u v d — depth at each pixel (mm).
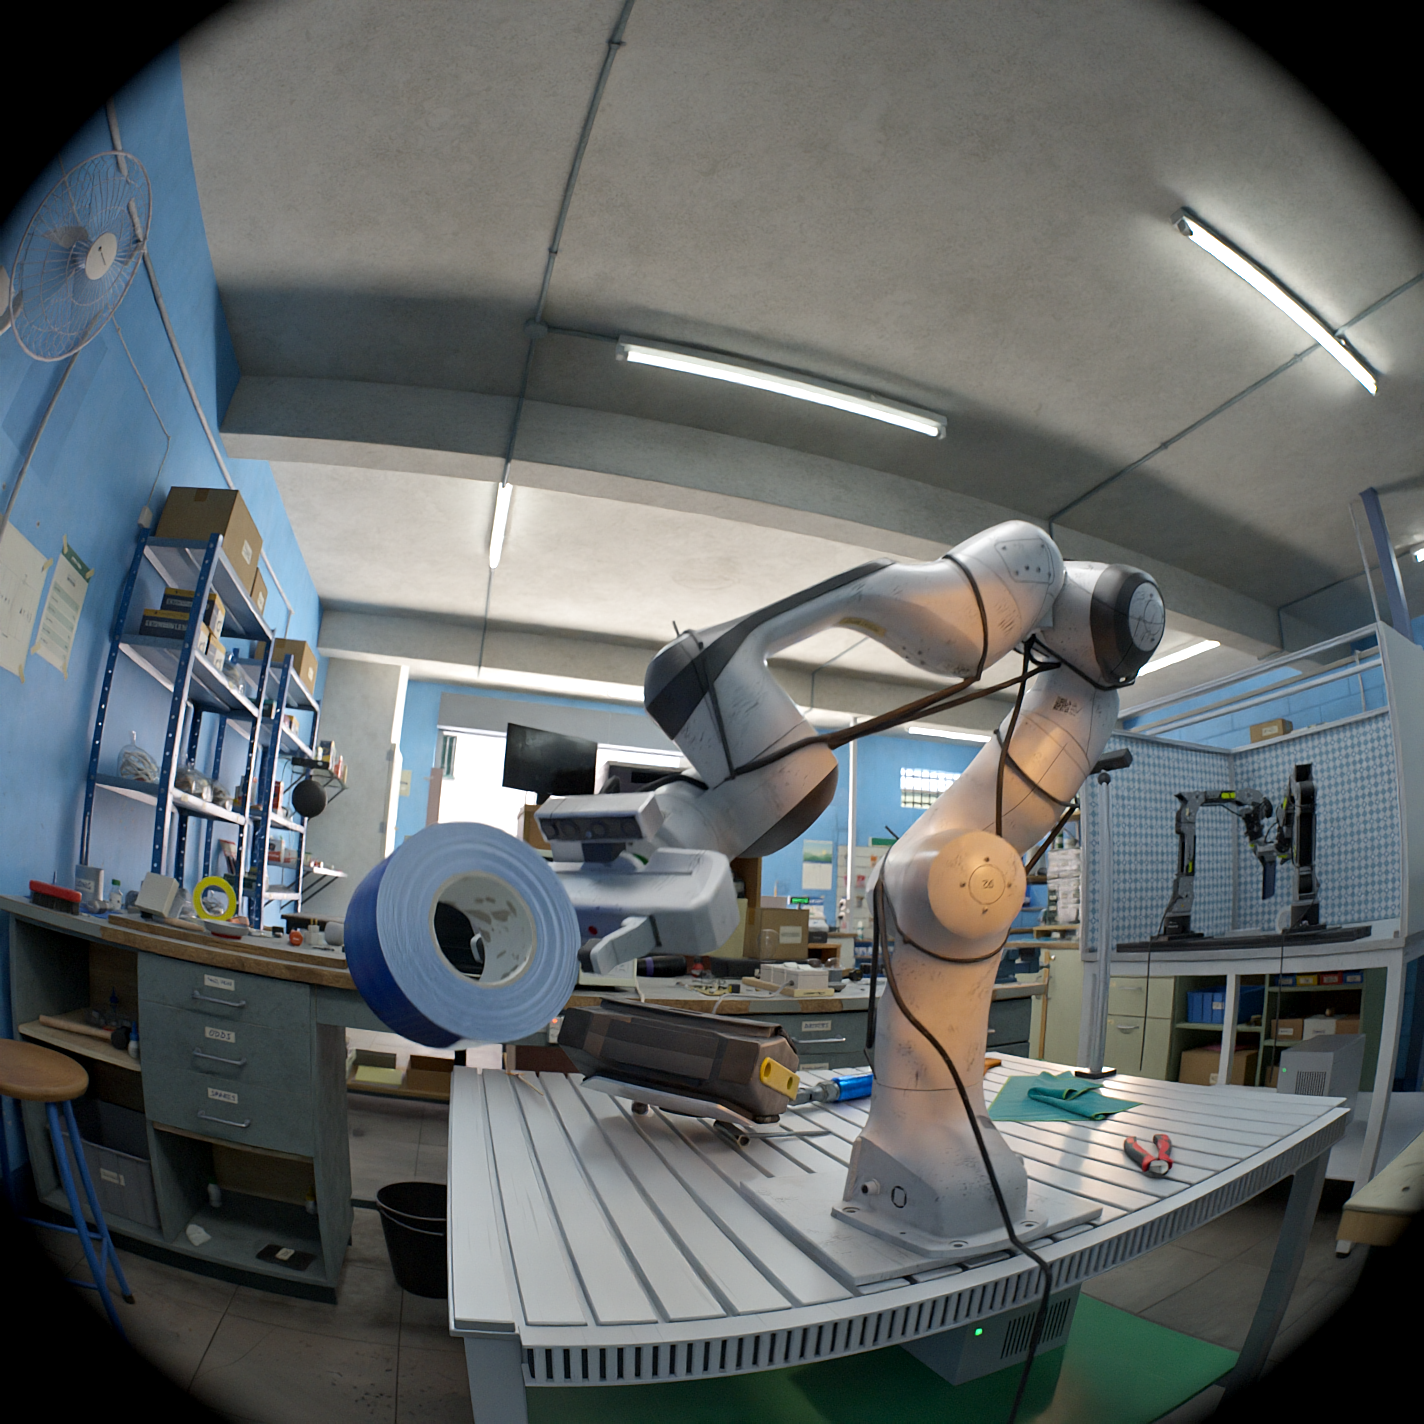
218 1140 1217
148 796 2171
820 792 611
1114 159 1438
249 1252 1206
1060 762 732
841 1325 446
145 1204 1133
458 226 1882
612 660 5564
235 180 1506
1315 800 1661
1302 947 1564
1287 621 4100
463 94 1393
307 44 1105
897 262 2012
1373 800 2152
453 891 462
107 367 1406
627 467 2851
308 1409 770
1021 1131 931
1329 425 2266
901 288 2123
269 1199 1545
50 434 1220
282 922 4406
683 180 1750
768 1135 957
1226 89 1058
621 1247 597
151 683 2179
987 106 1376
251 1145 1242
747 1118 922
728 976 2156
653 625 5189
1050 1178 718
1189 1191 589
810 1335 438
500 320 2333
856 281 2116
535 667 5385
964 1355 845
